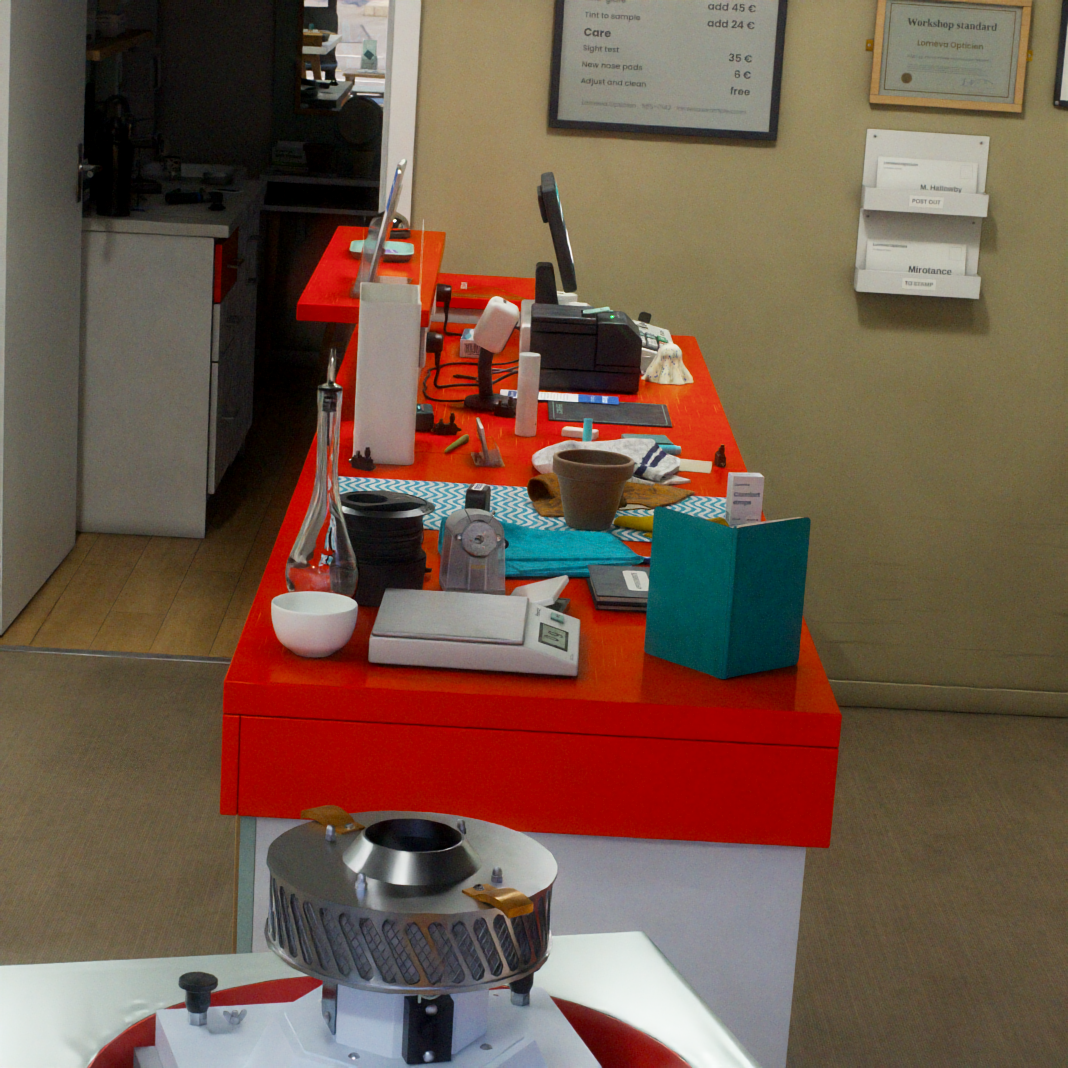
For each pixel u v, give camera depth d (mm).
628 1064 2243
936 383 5967
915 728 6006
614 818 3028
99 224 7102
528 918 1986
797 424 5990
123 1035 2163
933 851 5226
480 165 5849
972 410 5982
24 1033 2149
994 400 5976
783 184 5858
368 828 2037
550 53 5789
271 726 3002
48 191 6473
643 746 3007
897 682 6139
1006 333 5939
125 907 4703
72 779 5343
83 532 7313
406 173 5839
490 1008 2097
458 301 5499
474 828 2100
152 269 7140
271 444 8575
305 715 2999
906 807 5474
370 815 2115
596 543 3644
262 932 3084
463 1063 1996
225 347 7392
